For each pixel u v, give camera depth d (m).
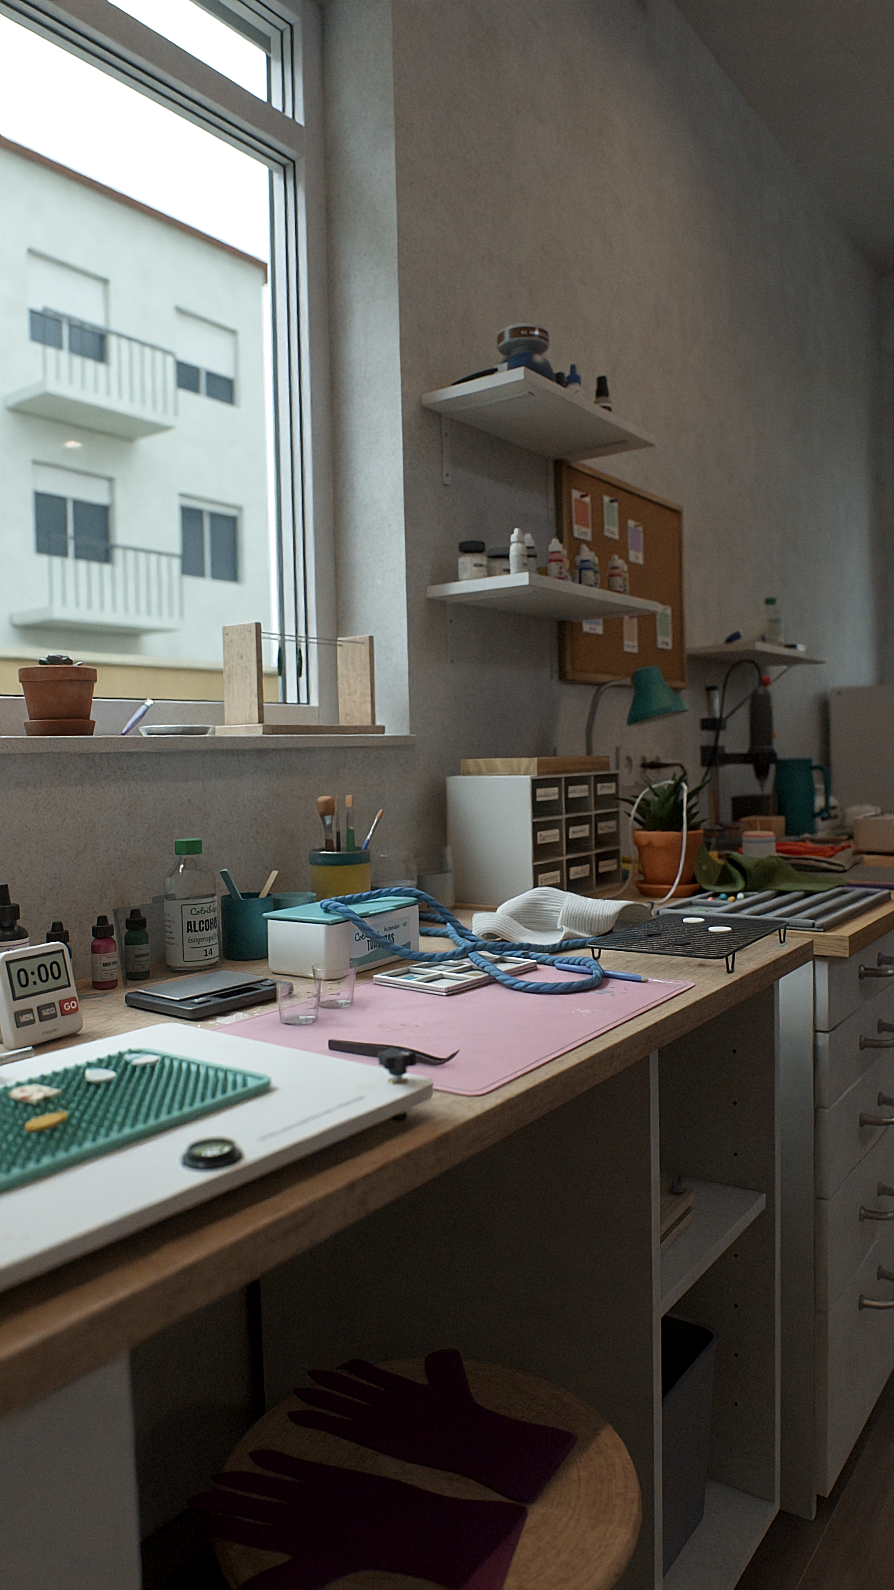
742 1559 1.175
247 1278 0.508
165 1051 0.743
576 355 2.040
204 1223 0.519
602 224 2.130
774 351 2.975
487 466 1.789
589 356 2.083
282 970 1.103
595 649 2.073
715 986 1.005
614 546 2.139
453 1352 0.933
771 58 2.636
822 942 1.267
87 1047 0.757
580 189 2.055
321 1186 0.562
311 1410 0.853
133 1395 1.198
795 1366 1.312
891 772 3.169
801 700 3.157
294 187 1.637
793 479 3.104
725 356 2.671
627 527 2.187
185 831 1.264
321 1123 0.591
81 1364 0.432
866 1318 1.434
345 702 1.606
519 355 1.582
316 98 1.646
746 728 2.782
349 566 1.673
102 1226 0.467
